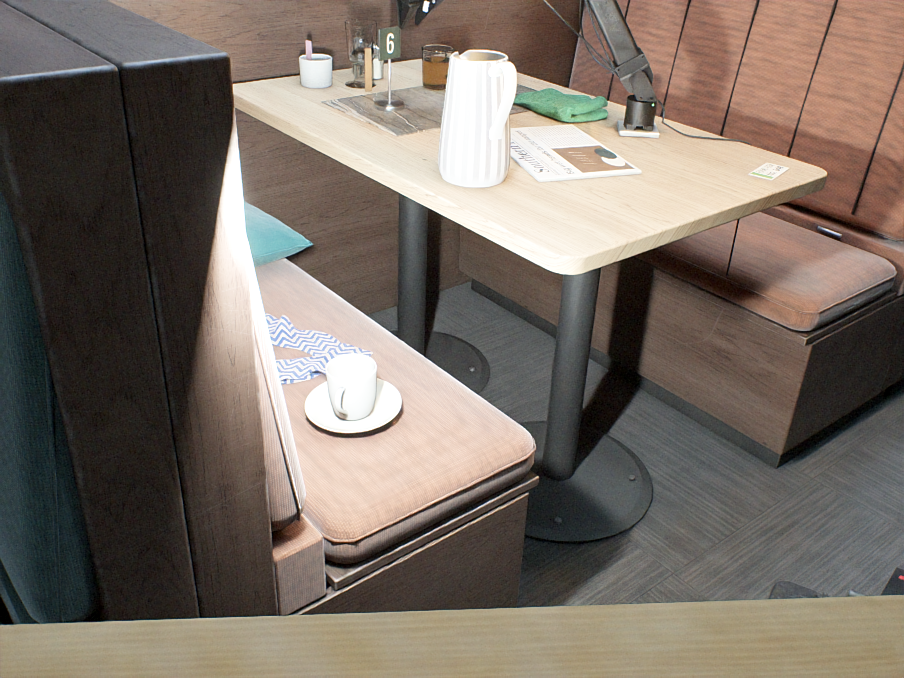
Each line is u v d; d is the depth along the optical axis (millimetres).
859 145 2016
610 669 330
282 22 2056
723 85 2257
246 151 2134
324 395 1376
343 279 2491
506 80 1363
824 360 1901
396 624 345
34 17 881
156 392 870
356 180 2377
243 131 2107
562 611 354
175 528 956
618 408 2231
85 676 318
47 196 726
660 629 348
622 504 1883
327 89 1988
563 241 1291
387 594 1250
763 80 2171
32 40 784
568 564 1744
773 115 2166
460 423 1351
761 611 358
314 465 1254
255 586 1072
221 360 903
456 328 2558
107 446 860
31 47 761
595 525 1823
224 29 1975
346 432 1283
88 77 708
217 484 968
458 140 1436
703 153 1686
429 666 328
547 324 2537
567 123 1827
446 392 1429
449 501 1258
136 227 786
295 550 1099
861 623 354
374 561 1208
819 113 2075
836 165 2067
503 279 2573
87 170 738
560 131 1751
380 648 334
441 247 2683
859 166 2025
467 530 1310
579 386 1820
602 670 329
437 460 1276
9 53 738
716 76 2268
